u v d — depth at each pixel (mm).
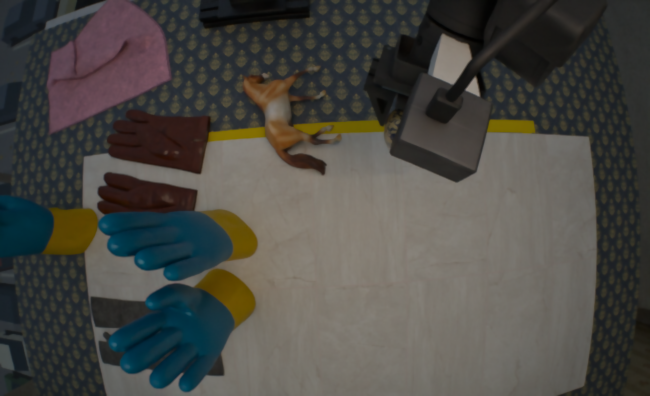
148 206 523
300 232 542
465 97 136
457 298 539
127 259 537
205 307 381
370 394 531
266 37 558
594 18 118
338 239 542
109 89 551
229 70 555
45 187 545
